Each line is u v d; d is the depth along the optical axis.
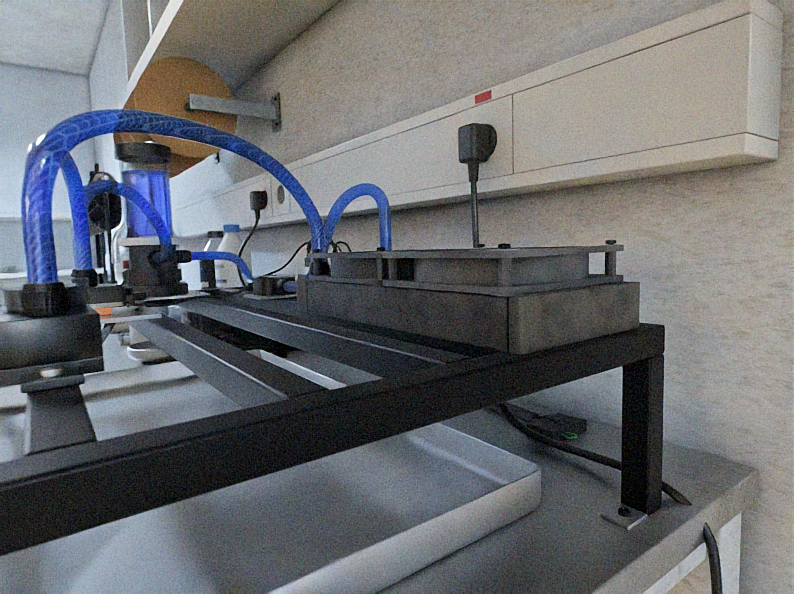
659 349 0.330
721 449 0.431
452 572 0.285
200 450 0.158
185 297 0.651
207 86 1.085
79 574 0.290
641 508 0.337
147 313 0.458
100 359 0.250
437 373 0.226
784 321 0.387
